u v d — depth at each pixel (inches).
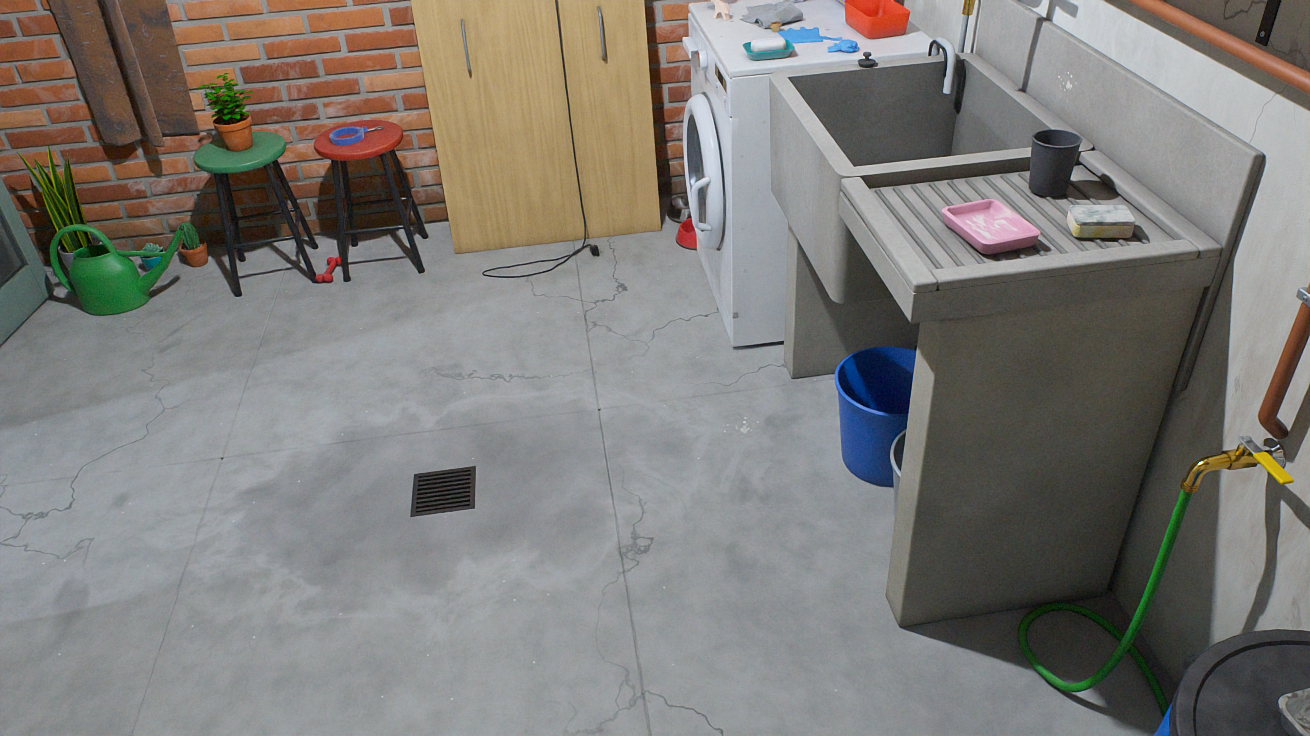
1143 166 69.88
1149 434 71.94
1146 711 73.59
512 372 113.23
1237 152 60.22
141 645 83.66
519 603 85.24
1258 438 62.69
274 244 142.11
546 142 131.67
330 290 130.58
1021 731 72.79
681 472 97.84
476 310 124.59
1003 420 69.04
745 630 81.62
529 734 74.74
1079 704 74.37
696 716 75.25
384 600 86.32
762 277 108.94
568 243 137.73
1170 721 47.42
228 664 81.56
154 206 137.55
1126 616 80.76
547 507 94.78
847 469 96.93
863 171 74.09
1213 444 67.23
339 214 127.63
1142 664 76.24
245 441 105.47
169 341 122.44
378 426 106.38
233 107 122.95
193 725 76.94
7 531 95.99
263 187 138.54
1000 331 64.37
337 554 91.15
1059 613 81.36
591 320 121.30
